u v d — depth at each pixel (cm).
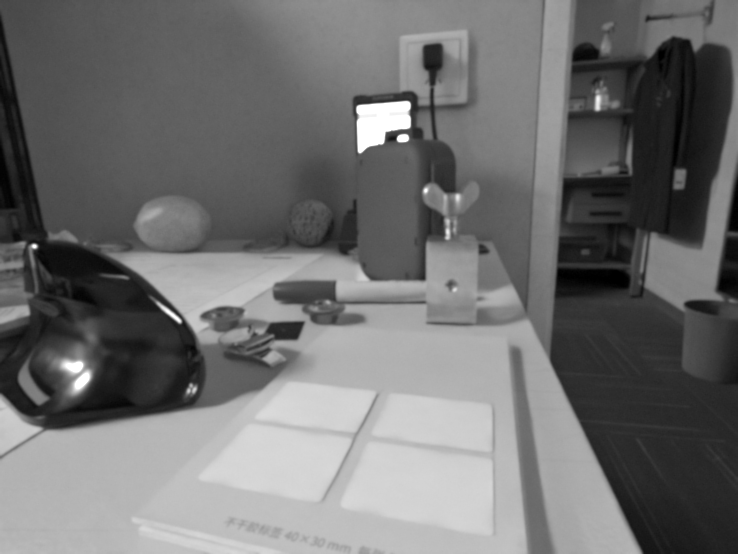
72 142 69.0
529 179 56.1
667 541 106.1
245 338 24.0
